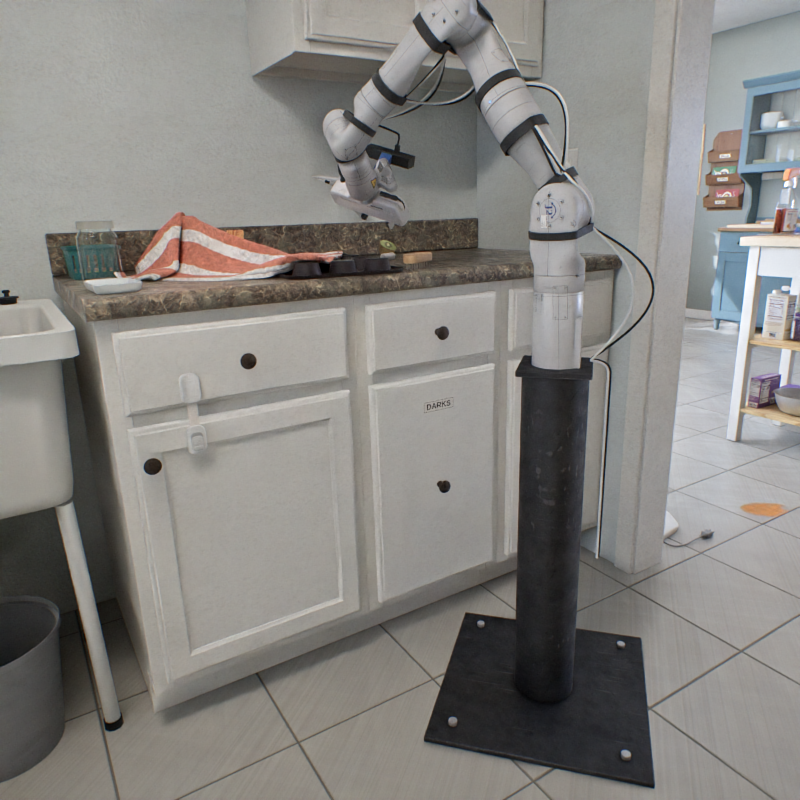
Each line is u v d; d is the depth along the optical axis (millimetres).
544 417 1210
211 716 1394
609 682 1442
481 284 1521
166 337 1148
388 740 1317
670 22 1482
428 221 2090
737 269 5240
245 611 1369
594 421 1819
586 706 1375
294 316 1273
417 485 1531
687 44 1506
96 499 1756
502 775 1228
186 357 1175
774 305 2747
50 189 1537
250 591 1365
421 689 1455
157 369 1153
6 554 1668
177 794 1208
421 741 1312
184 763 1276
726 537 2080
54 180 1537
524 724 1331
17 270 1539
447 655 1564
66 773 1260
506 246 2108
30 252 1545
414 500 1536
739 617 1676
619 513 1875
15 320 1454
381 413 1430
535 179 1202
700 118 1588
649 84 1555
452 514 1612
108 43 1532
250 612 1377
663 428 1799
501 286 1555
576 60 1741
